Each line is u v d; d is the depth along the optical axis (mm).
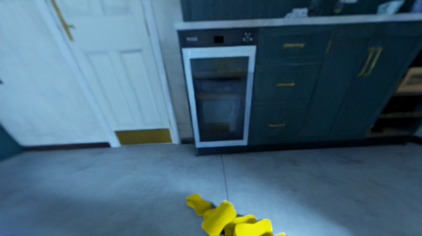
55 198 1136
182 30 1057
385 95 1368
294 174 1297
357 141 1717
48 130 1906
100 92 1673
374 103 1414
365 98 1383
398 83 1311
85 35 1384
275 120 1465
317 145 1727
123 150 1959
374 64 1222
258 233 720
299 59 1175
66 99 1698
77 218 950
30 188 1268
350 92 1339
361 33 1095
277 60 1173
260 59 1164
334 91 1334
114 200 1089
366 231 790
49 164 1672
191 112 1387
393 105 1639
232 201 1031
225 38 1080
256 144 1685
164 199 1077
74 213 990
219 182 1236
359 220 852
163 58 1509
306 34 1083
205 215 781
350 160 1478
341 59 1192
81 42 1412
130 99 1730
